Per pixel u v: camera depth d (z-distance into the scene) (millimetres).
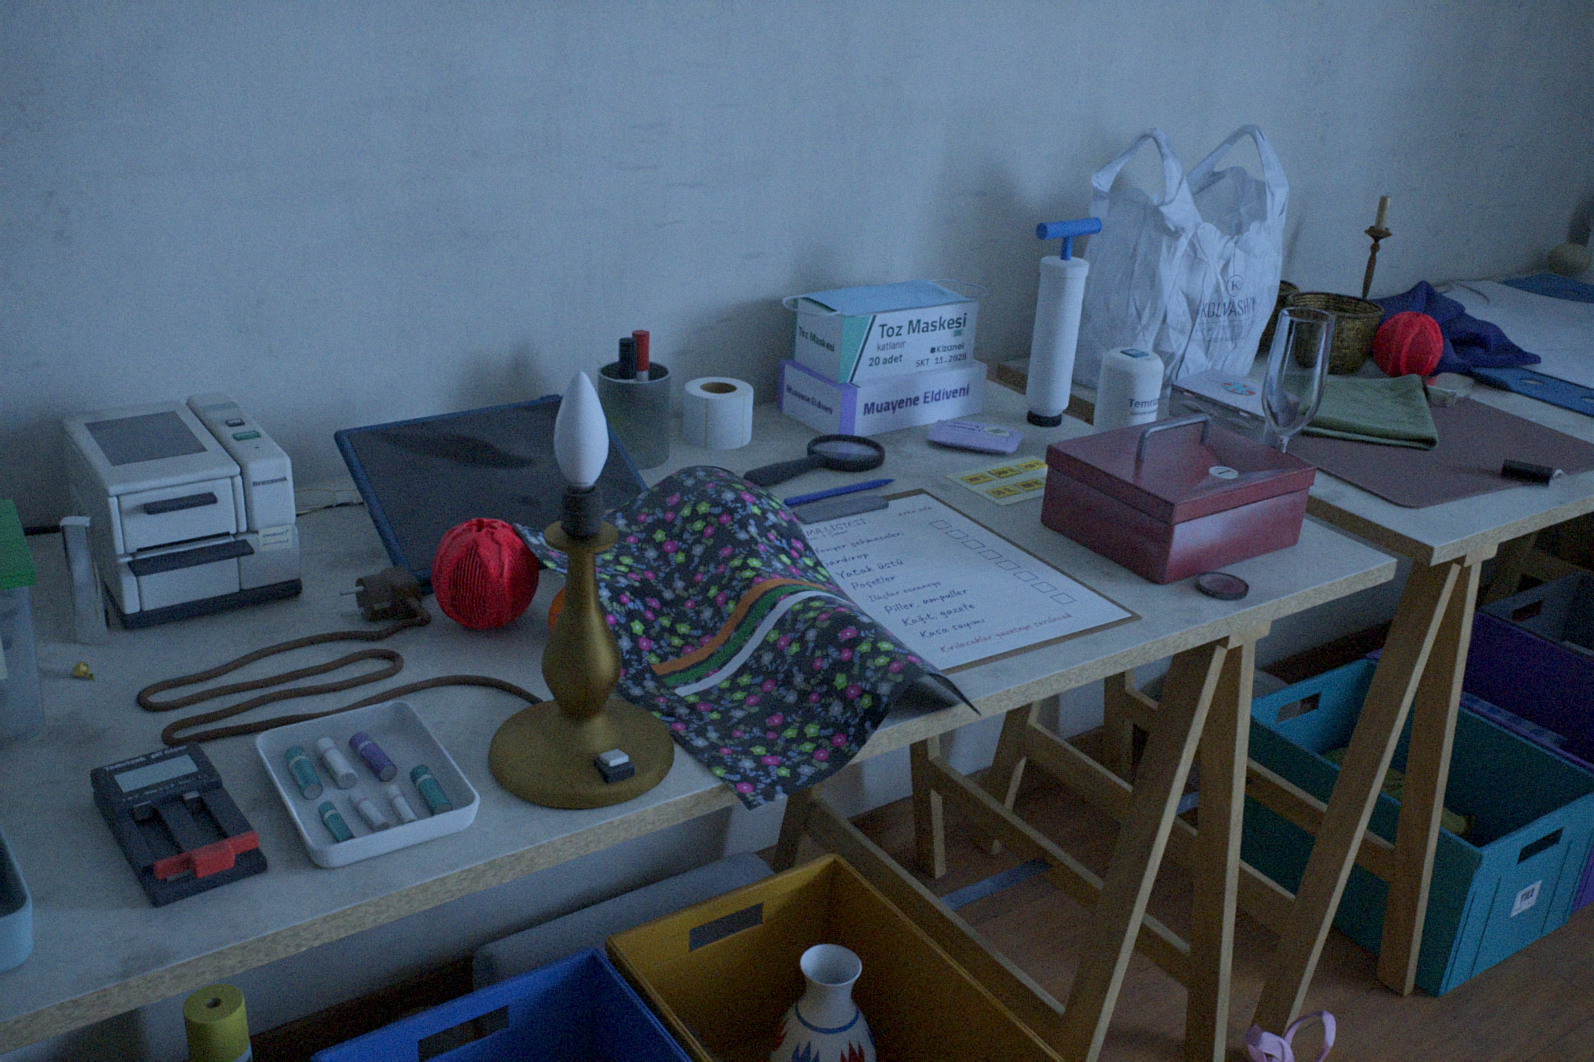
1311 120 2205
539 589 1306
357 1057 1497
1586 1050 1930
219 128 1342
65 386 1348
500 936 1885
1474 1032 1950
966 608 1308
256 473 1201
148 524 1166
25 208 1277
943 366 1754
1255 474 1421
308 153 1395
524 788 1009
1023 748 2180
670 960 1724
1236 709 1496
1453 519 1572
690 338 1717
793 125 1690
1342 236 2352
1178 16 1972
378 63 1401
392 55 1406
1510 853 1945
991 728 2301
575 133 1542
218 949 863
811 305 1696
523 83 1490
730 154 1657
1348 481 1649
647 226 1630
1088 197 2000
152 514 1151
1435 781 1820
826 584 1274
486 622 1207
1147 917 1776
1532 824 1965
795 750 1087
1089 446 1467
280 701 1114
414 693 1135
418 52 1419
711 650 1198
